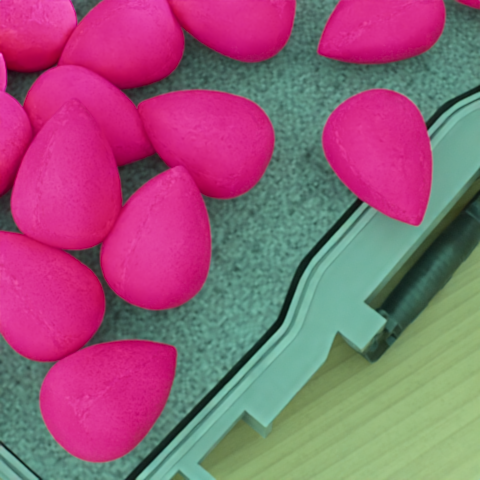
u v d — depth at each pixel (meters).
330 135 0.411
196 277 0.392
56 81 0.407
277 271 0.423
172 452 0.398
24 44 0.425
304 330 0.413
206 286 0.421
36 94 0.408
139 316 0.416
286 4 0.428
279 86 0.453
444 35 0.463
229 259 0.425
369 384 0.462
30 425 0.400
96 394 0.361
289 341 0.410
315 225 0.430
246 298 0.419
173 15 0.433
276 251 0.426
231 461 0.450
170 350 0.395
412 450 0.451
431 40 0.434
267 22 0.424
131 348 0.381
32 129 0.409
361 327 0.414
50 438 0.399
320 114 0.448
